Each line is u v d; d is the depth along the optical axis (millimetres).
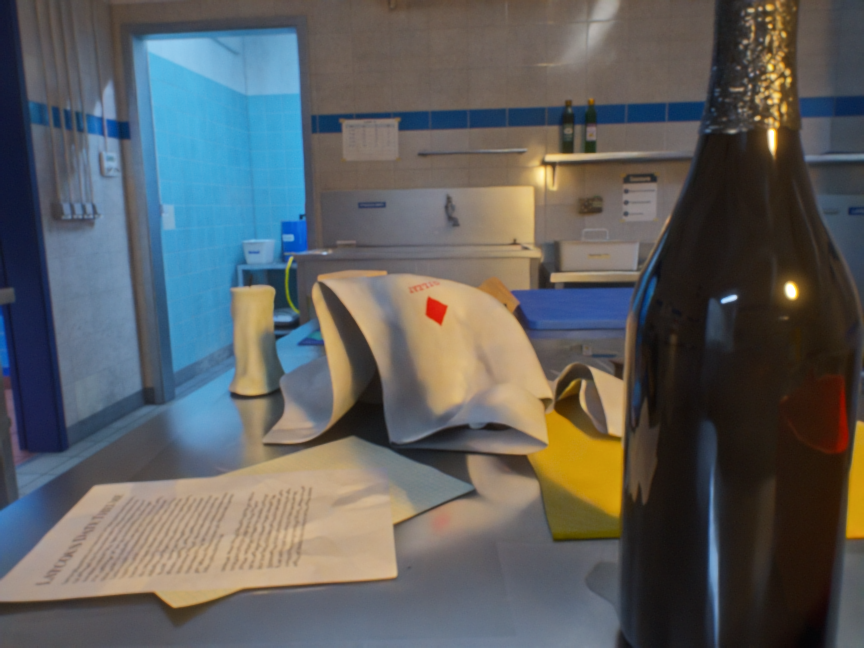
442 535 389
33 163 2872
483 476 474
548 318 1049
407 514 414
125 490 459
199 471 494
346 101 3432
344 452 523
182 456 525
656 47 3244
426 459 508
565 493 439
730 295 231
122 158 3582
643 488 263
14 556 375
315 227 3547
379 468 487
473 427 572
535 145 3377
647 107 3294
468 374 586
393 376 525
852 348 232
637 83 3280
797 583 239
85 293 3253
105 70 3428
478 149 3408
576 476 467
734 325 229
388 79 3393
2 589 337
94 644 297
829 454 234
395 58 3372
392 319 539
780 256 229
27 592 335
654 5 3213
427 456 514
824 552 241
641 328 258
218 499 439
